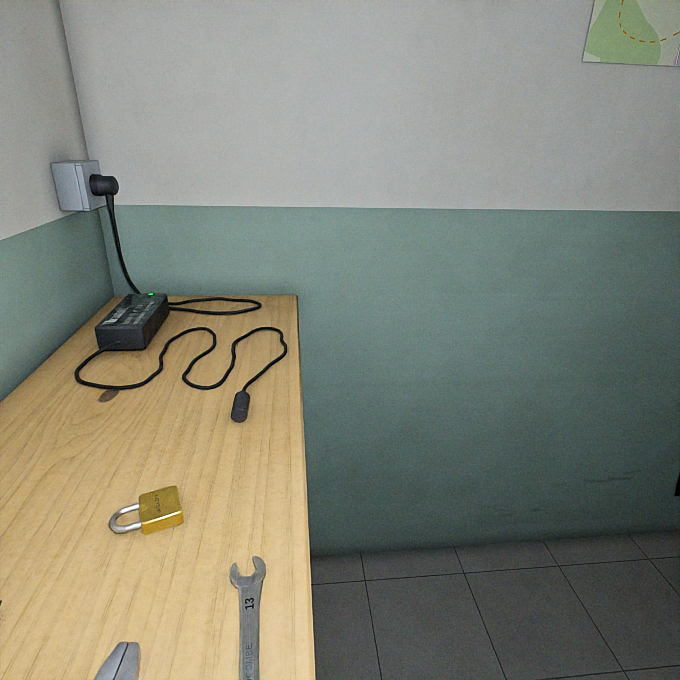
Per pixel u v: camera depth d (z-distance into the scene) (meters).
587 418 1.293
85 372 0.675
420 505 1.363
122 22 0.809
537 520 1.442
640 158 1.005
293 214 0.976
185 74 0.851
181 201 0.941
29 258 0.684
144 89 0.854
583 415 1.287
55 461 0.494
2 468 0.482
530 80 0.917
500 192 1.003
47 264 0.734
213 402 0.610
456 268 1.065
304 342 1.103
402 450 1.270
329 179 0.954
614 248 1.086
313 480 1.281
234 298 0.992
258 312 0.919
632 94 0.948
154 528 0.408
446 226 1.022
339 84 0.884
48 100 0.746
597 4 0.871
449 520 1.401
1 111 0.624
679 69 0.938
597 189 1.023
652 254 1.103
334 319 1.086
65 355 0.724
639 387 1.267
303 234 0.996
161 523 0.409
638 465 1.390
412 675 1.101
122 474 0.479
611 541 1.487
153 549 0.394
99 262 0.932
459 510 1.388
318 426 1.207
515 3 0.859
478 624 1.221
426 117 0.925
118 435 0.539
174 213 0.950
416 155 0.953
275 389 0.645
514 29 0.877
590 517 1.462
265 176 0.939
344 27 0.847
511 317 1.134
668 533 1.523
